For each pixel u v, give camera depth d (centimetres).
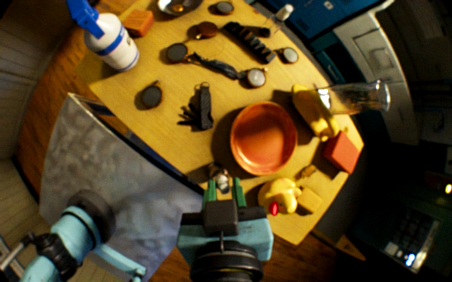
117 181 34.2
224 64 32.8
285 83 37.5
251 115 35.7
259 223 15.3
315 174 42.3
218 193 36.8
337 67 126.5
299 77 38.2
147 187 36.1
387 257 93.9
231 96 35.1
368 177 178.9
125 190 34.9
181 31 31.0
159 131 32.7
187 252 13.8
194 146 34.6
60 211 29.8
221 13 31.5
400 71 63.2
